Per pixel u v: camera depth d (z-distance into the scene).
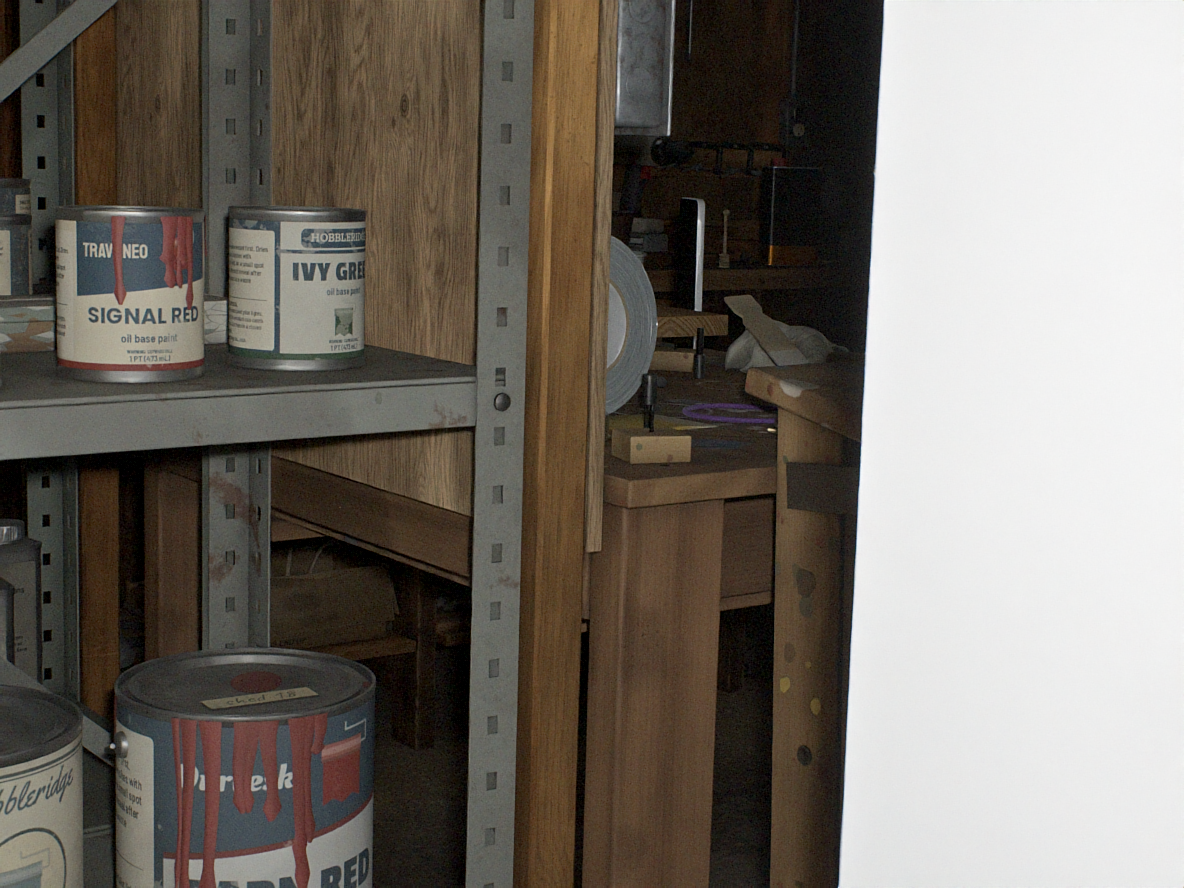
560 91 1.228
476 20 1.356
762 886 2.872
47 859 1.160
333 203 1.534
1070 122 0.405
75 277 1.146
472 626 1.257
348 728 1.257
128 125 1.837
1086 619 0.410
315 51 1.541
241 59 1.521
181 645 1.947
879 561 0.458
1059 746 0.418
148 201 1.812
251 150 1.534
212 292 1.534
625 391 1.560
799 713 1.339
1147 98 0.389
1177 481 0.390
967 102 0.427
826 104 4.738
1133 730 0.402
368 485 1.580
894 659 0.456
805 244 3.867
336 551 3.567
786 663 1.349
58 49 1.437
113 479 1.901
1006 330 0.422
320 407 1.172
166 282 1.149
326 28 1.524
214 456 1.555
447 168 1.398
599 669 1.341
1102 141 0.399
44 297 1.358
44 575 1.902
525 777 1.298
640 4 1.255
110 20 1.836
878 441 0.455
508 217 1.229
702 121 4.518
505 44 1.210
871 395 0.456
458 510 1.417
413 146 1.433
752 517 1.560
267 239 1.221
